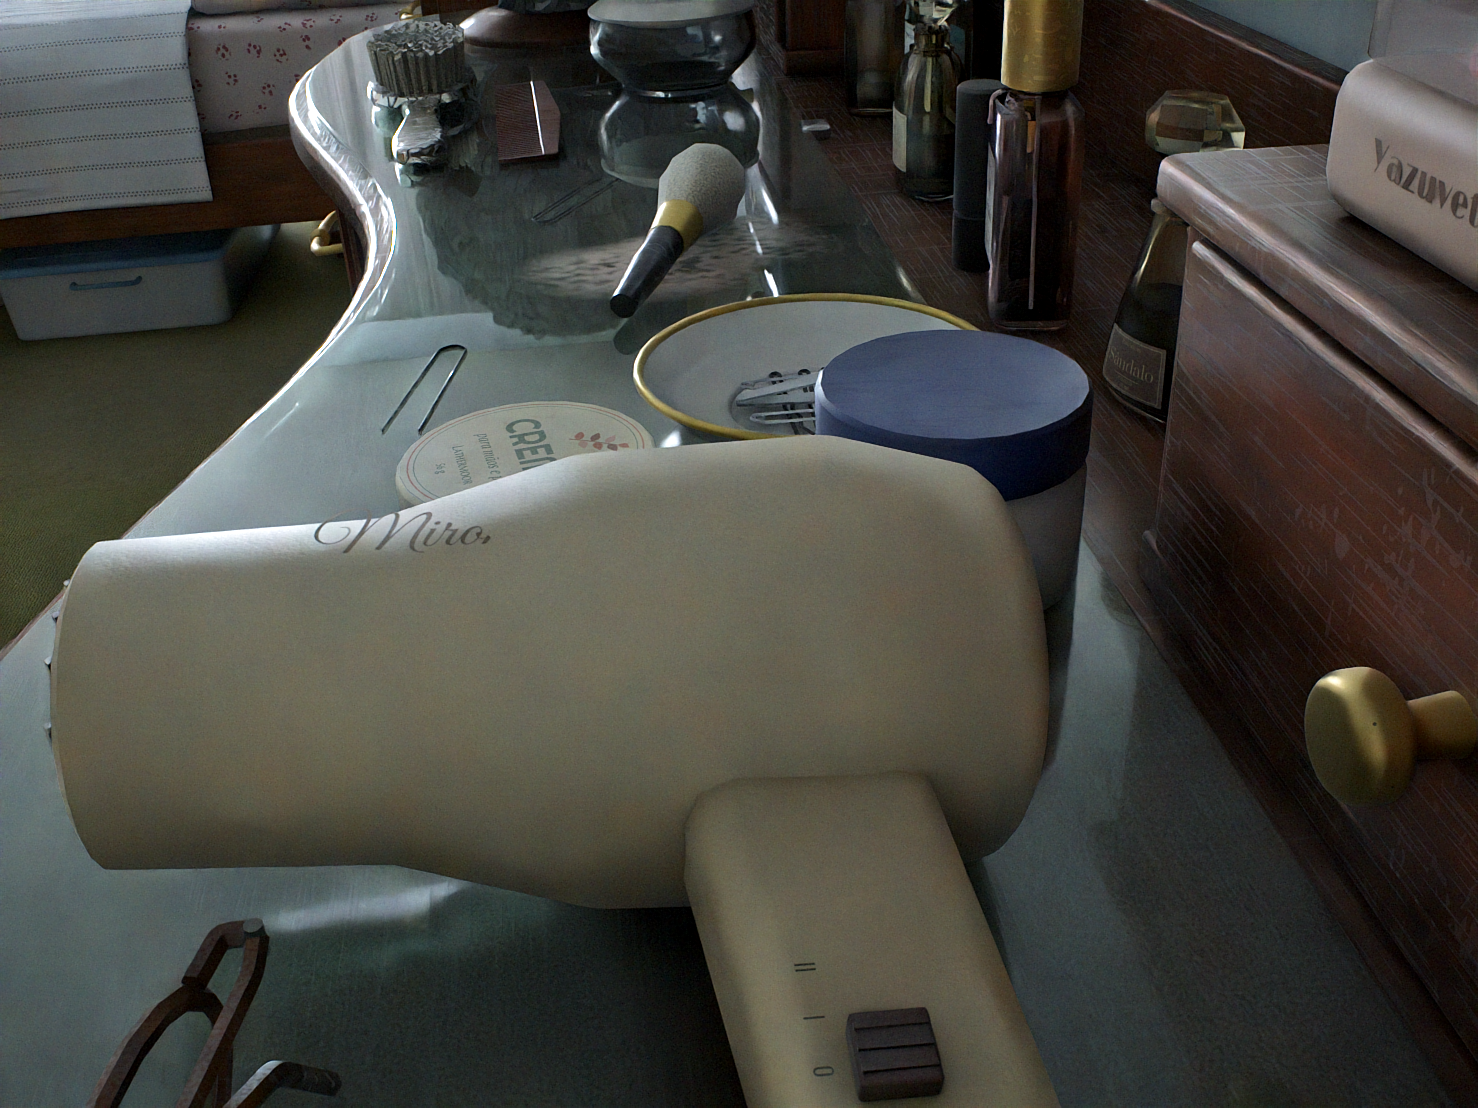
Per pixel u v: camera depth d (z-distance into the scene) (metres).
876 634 0.225
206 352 2.558
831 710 0.223
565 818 0.226
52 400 2.405
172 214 2.493
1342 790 0.223
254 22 2.382
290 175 2.486
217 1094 0.223
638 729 0.221
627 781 0.223
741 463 0.244
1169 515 0.339
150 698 0.224
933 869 0.212
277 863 0.243
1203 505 0.319
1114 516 0.402
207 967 0.218
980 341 0.361
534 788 0.224
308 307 2.730
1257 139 0.543
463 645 0.225
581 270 0.573
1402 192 0.249
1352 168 0.265
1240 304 0.290
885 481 0.242
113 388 2.437
